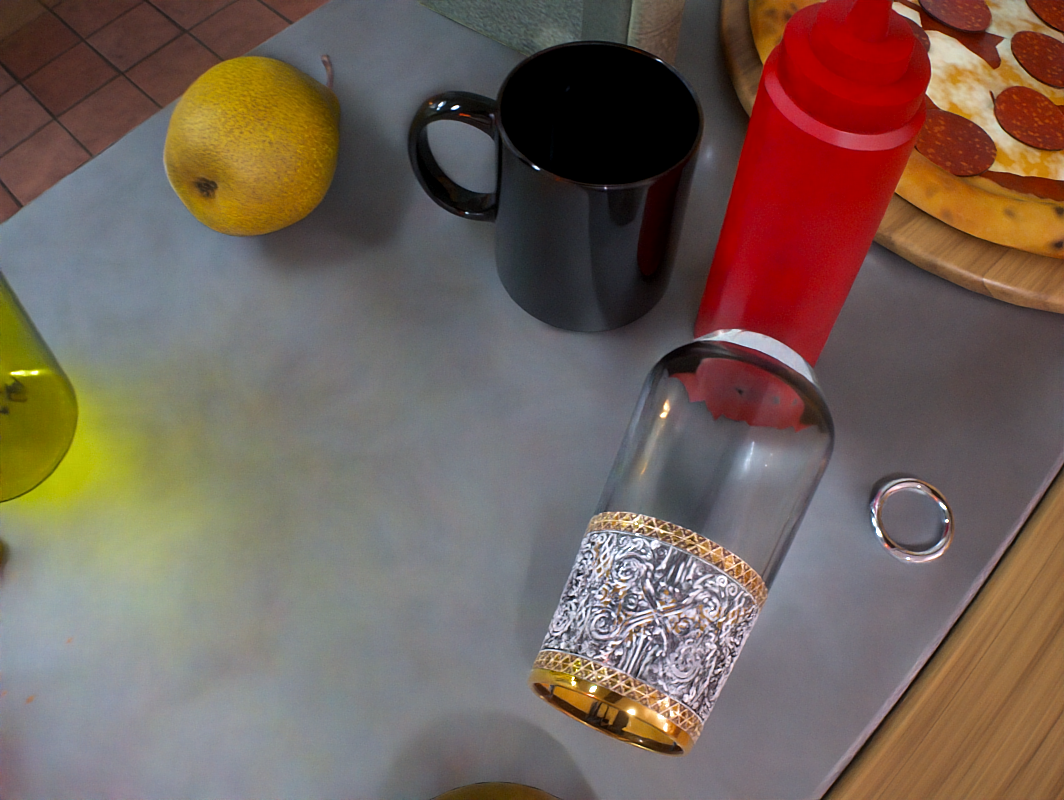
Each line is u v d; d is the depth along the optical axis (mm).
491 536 405
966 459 424
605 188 369
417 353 445
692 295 462
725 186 494
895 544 399
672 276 467
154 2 1970
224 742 363
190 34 1920
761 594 344
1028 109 498
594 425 430
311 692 374
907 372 445
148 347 445
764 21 507
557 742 366
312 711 370
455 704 373
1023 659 380
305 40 542
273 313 454
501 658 382
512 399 435
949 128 488
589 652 324
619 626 325
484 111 405
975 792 355
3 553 395
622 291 426
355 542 403
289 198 435
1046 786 355
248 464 418
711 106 521
